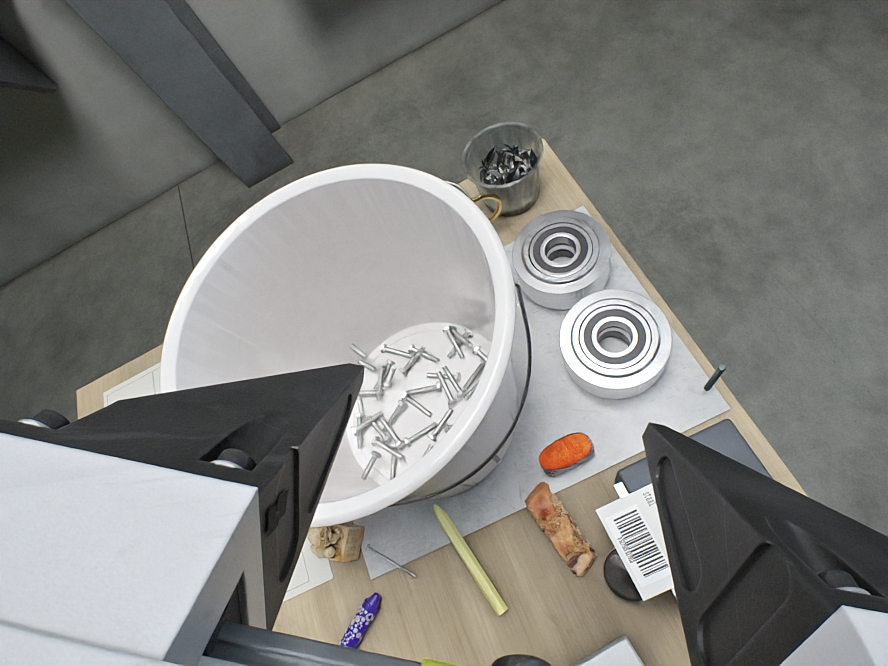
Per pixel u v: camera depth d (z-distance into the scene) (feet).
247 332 1.516
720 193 4.925
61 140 6.176
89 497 0.185
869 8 5.259
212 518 0.186
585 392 1.792
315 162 6.685
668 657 1.444
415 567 1.732
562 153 5.632
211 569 0.170
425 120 6.420
